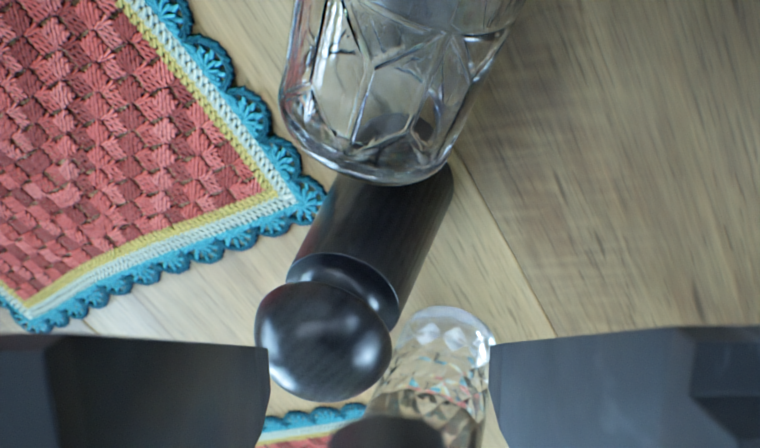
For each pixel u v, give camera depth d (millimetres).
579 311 407
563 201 356
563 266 386
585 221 362
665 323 399
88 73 359
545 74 312
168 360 94
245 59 338
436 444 53
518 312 418
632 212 352
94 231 441
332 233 292
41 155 407
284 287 267
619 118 319
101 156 396
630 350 86
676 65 297
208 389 108
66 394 70
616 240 366
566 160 340
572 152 336
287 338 260
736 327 77
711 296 379
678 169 330
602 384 94
